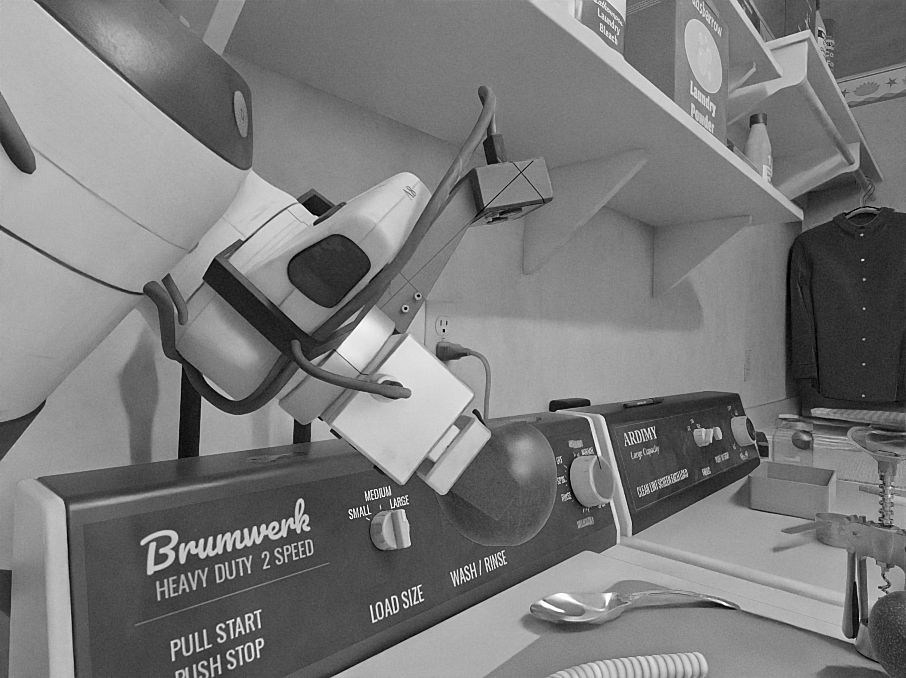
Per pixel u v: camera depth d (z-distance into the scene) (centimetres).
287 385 25.0
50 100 12.7
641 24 90.3
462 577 56.9
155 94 13.8
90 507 36.3
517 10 51.8
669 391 151.8
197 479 41.8
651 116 74.7
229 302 21.7
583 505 75.8
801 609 61.5
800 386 264.4
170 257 17.1
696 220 134.5
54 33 12.5
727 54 103.4
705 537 84.2
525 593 58.6
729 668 45.1
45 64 12.5
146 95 13.7
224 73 16.3
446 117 76.9
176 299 20.8
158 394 56.4
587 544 74.0
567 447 77.1
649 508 88.8
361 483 51.6
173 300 20.8
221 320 22.5
